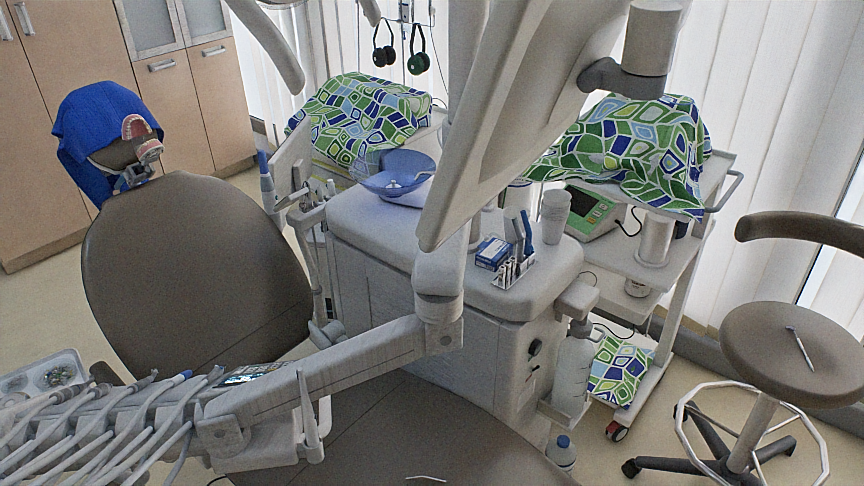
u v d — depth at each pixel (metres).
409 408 1.377
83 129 1.384
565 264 1.329
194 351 1.437
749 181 1.806
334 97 2.291
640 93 0.583
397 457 1.244
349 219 1.507
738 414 2.025
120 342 1.356
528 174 1.647
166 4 2.849
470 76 0.476
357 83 2.312
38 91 2.528
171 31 2.921
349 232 1.504
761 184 1.803
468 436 1.284
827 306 1.832
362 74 2.392
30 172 2.622
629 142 1.535
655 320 2.273
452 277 0.791
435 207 0.571
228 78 3.274
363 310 1.647
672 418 2.018
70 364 1.272
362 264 1.539
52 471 0.703
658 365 2.049
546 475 1.213
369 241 1.462
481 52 0.458
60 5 2.473
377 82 2.330
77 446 0.886
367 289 1.584
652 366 2.057
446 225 0.597
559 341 1.546
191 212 1.523
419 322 0.865
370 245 1.467
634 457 1.888
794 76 1.606
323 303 1.953
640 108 1.558
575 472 1.846
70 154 1.402
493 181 0.657
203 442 0.835
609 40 0.630
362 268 1.548
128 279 1.391
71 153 1.401
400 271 1.456
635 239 1.725
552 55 0.509
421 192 1.612
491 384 1.410
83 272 1.356
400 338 0.854
